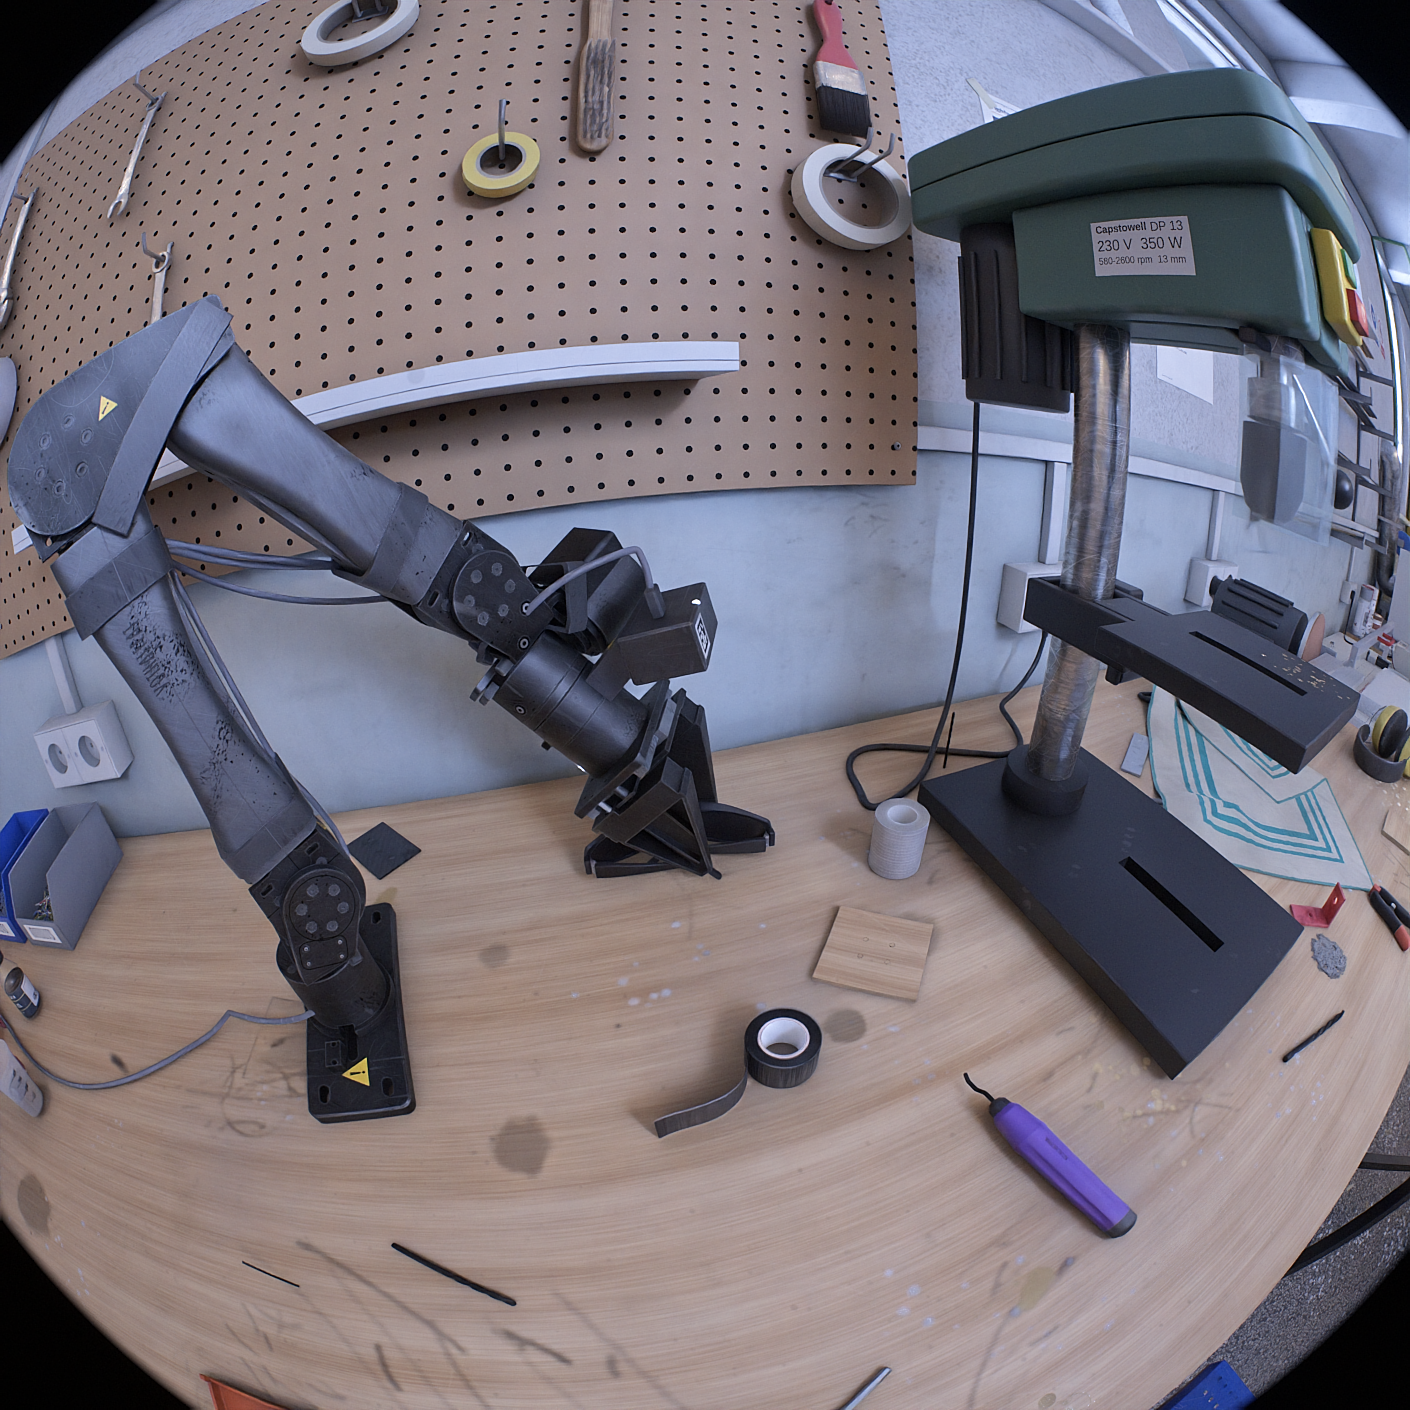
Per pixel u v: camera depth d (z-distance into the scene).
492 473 0.448
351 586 0.464
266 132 0.215
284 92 0.194
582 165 0.347
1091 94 0.155
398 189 0.307
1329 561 1.089
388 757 0.540
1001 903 0.407
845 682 0.664
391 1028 0.300
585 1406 0.102
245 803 0.221
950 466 0.591
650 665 0.351
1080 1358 0.088
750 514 0.552
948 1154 0.235
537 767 0.595
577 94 0.307
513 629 0.337
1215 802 0.448
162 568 0.166
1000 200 0.281
